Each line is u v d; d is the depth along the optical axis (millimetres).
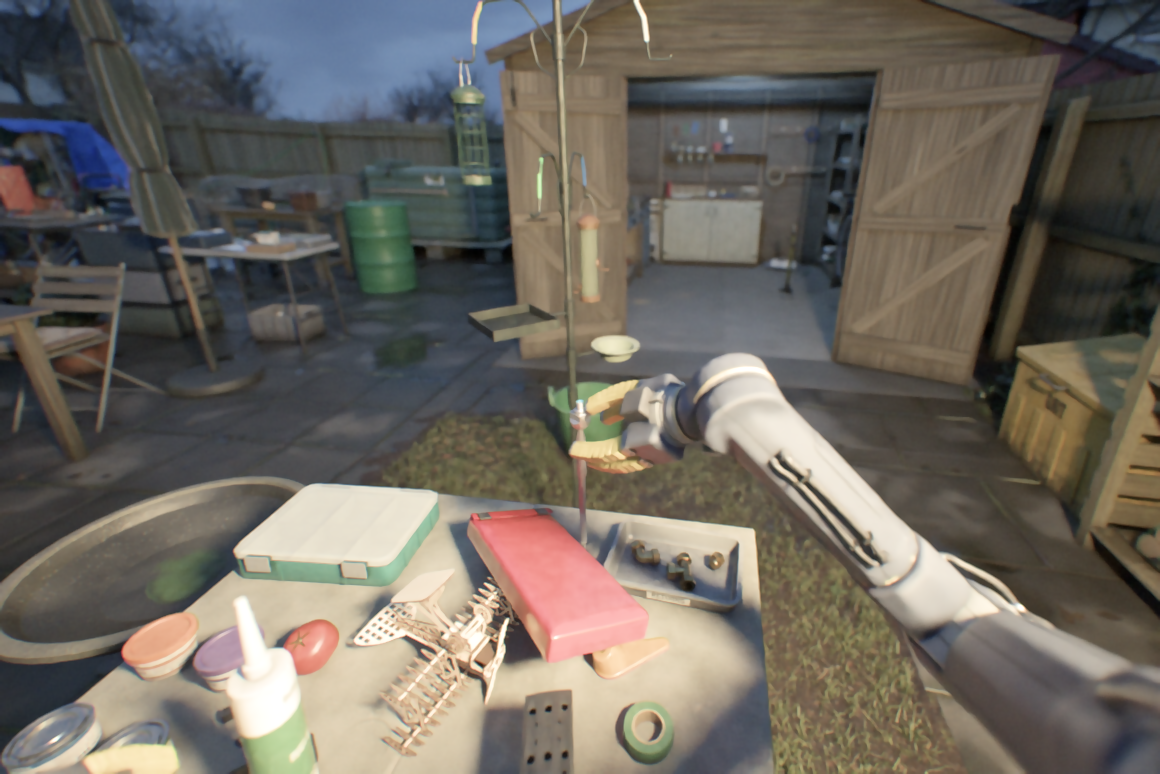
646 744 657
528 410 3232
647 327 4709
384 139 8090
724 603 833
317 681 758
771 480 535
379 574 894
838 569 2042
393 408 3267
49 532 2280
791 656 1701
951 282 3411
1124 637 1812
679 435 575
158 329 4363
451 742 680
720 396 510
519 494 2460
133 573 1173
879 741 1479
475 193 7081
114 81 2941
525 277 3734
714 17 3345
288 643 757
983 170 3165
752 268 7009
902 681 1620
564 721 600
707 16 3349
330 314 5027
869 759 1433
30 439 2959
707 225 6905
